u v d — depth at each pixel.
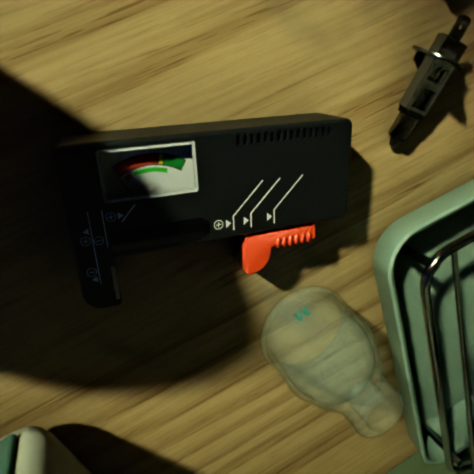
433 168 0.199
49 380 0.167
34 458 0.144
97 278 0.136
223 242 0.173
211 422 0.206
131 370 0.179
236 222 0.146
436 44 0.160
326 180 0.154
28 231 0.144
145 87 0.141
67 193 0.123
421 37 0.172
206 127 0.139
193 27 0.140
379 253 0.191
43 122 0.134
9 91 0.128
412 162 0.193
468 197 0.186
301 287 0.196
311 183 0.152
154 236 0.137
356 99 0.171
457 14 0.174
